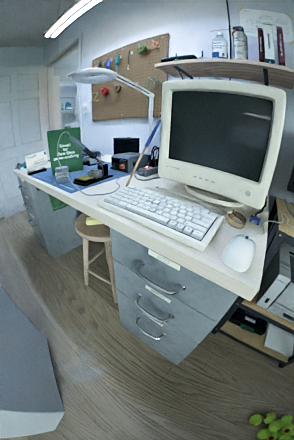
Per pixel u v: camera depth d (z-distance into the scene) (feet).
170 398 1.801
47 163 3.690
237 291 0.867
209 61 1.334
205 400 1.702
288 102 1.347
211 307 1.161
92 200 1.652
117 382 2.033
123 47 2.314
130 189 1.626
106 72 1.490
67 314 3.031
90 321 2.957
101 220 1.497
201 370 2.159
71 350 2.423
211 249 1.057
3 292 1.438
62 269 4.050
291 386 1.427
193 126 1.342
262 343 2.143
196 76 1.994
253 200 1.271
